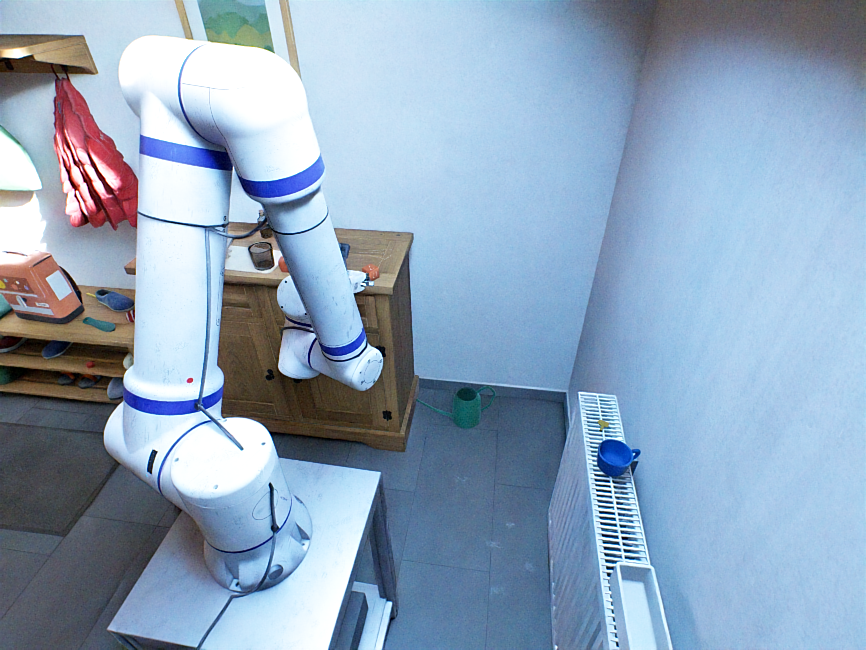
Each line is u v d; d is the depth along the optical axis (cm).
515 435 205.5
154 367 79.2
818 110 56.8
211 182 73.2
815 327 54.2
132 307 199.9
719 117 83.4
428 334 207.5
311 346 107.0
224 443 79.3
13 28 153.1
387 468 192.9
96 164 162.3
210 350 83.7
